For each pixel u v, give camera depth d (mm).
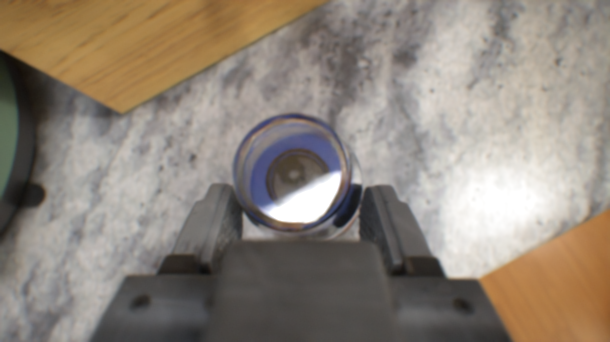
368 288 55
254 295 53
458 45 296
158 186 303
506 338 70
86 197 308
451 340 69
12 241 309
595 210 264
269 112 304
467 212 273
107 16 213
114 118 319
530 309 1075
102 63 246
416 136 287
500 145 279
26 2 181
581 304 1062
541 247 1101
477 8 300
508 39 293
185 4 234
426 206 277
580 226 1100
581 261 1082
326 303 52
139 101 309
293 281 56
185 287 80
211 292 79
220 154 302
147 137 312
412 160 284
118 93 285
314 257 60
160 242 294
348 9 313
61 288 297
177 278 82
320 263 59
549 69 285
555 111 279
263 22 293
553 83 283
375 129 292
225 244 114
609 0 289
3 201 278
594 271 1074
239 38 297
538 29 292
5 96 277
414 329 71
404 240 103
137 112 317
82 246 301
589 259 1081
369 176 285
